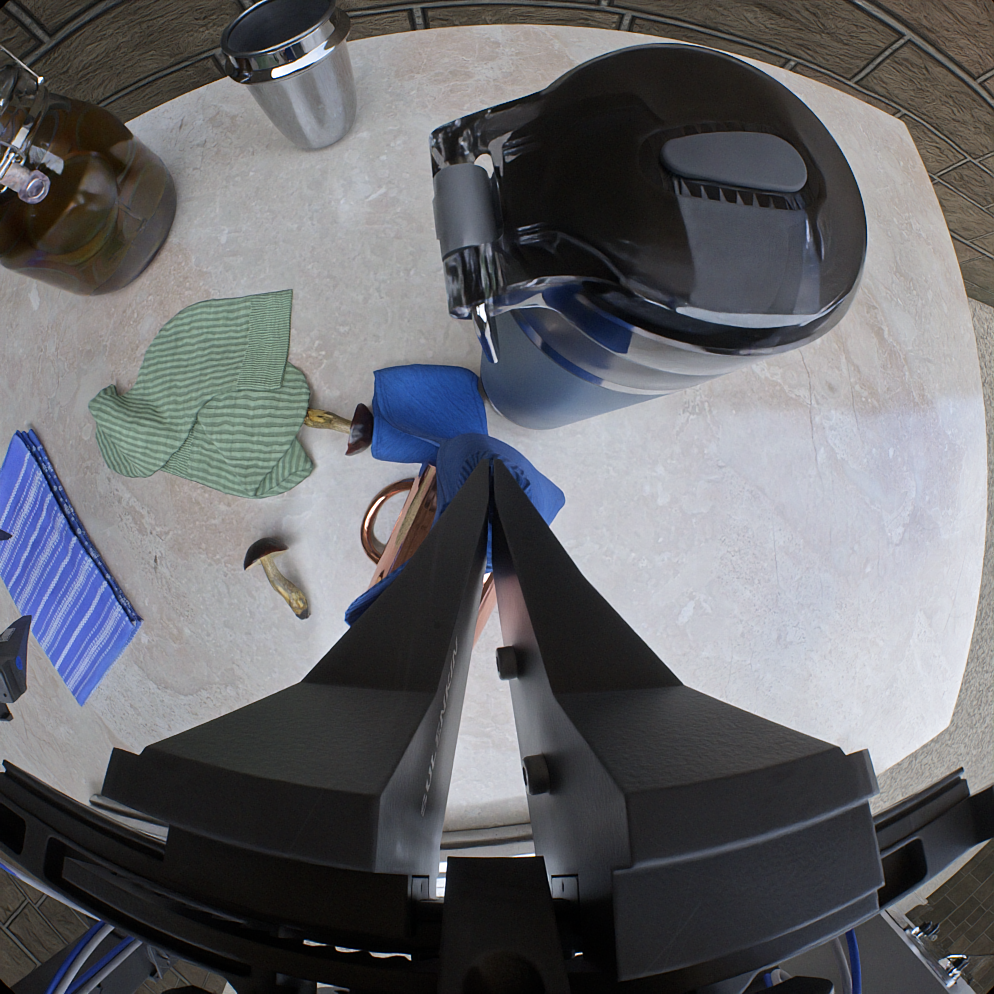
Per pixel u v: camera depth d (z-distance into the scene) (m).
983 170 0.429
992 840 1.814
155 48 0.276
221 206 0.285
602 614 0.061
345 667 0.051
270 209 0.289
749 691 0.351
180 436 0.291
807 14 0.280
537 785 0.054
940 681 0.381
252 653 0.320
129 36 0.229
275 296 0.293
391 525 0.318
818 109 0.305
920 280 0.330
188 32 0.277
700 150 0.063
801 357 0.327
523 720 0.072
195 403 0.283
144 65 0.296
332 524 0.315
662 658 0.341
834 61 0.356
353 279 0.300
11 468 0.269
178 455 0.298
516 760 0.342
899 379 0.336
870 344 0.331
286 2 0.155
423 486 0.256
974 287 1.081
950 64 0.220
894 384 0.336
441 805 0.066
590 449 0.322
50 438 0.289
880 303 0.328
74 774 0.318
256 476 0.286
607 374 0.105
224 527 0.310
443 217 0.080
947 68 0.233
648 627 0.338
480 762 0.340
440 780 0.061
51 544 0.286
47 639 0.294
